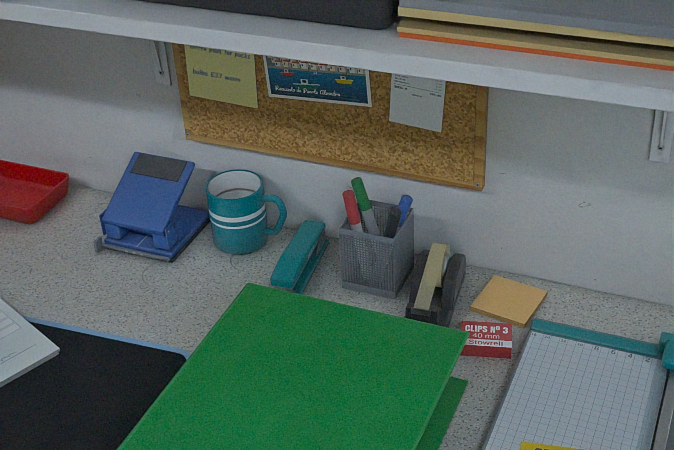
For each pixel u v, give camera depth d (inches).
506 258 54.27
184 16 39.21
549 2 34.80
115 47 57.02
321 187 56.64
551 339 49.22
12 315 52.95
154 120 58.84
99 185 63.60
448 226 54.64
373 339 45.96
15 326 52.19
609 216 50.40
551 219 51.83
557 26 34.17
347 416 42.06
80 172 63.64
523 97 48.71
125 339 51.36
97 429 46.25
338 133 53.31
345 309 47.82
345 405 42.59
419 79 49.55
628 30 33.20
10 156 65.41
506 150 50.67
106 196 62.92
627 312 51.34
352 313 47.55
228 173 57.40
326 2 37.06
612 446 43.39
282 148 55.33
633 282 51.94
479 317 51.60
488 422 45.57
